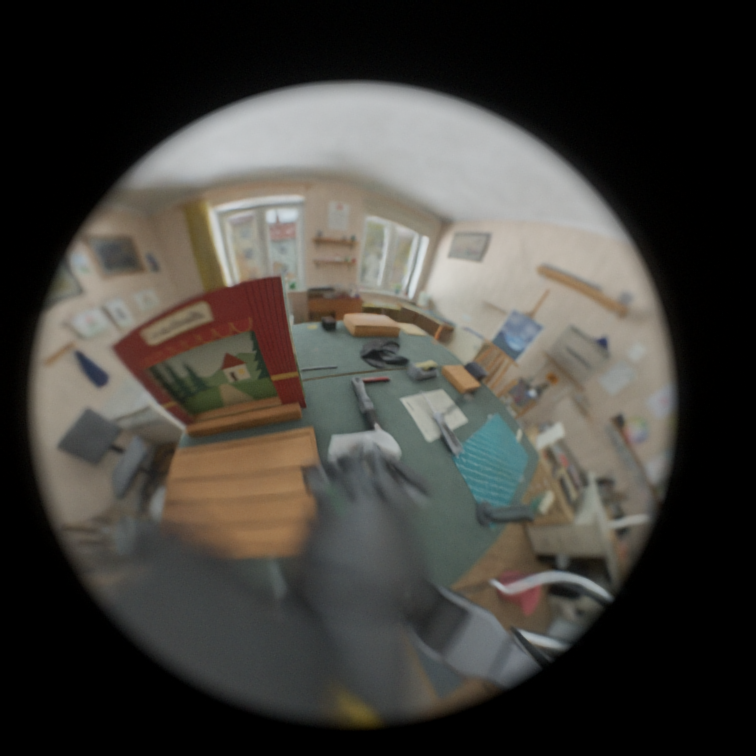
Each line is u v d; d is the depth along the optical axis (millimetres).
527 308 685
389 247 1505
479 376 548
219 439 285
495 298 1000
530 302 624
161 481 527
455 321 1747
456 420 409
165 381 173
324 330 764
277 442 284
